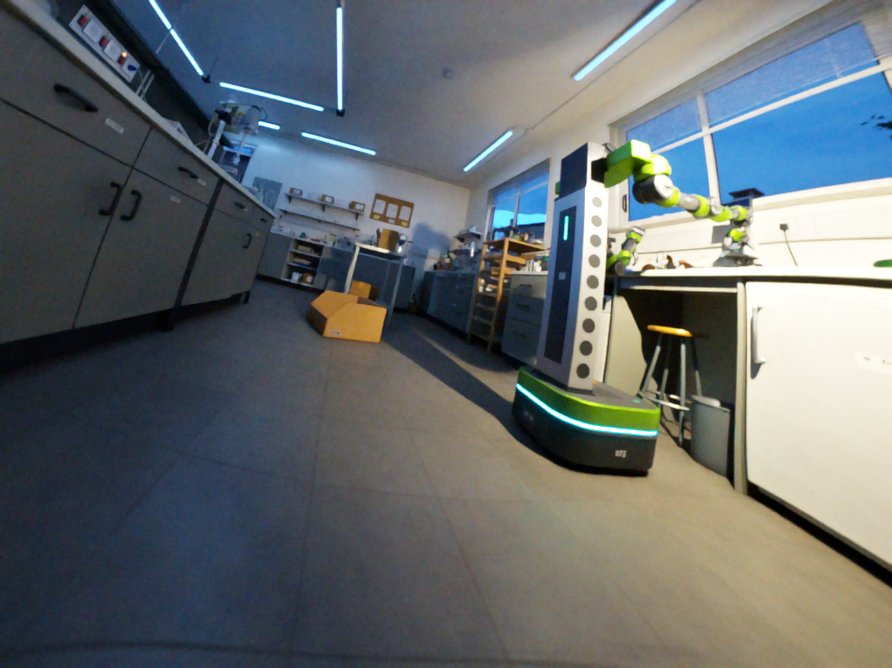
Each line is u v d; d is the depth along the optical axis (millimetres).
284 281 4622
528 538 510
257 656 258
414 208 5901
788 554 568
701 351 1401
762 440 738
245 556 369
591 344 995
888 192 911
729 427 866
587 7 1874
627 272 1462
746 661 365
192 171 1170
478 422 1104
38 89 484
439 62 2870
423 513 555
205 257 1472
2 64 408
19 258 528
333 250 4762
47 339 685
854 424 620
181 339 1219
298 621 297
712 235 1509
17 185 493
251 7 2624
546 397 980
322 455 696
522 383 1162
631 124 2342
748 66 1412
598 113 2853
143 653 244
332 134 5114
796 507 662
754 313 829
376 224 5715
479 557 451
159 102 1650
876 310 625
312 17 2633
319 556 403
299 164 5725
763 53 1340
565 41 2223
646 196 1029
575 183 1250
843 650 431
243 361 1185
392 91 3533
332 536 451
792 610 454
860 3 1084
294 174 5669
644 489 721
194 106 1949
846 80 1046
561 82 2680
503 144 4102
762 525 632
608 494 689
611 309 1548
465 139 4236
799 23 1214
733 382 1196
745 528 606
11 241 503
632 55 2123
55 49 491
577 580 414
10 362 581
